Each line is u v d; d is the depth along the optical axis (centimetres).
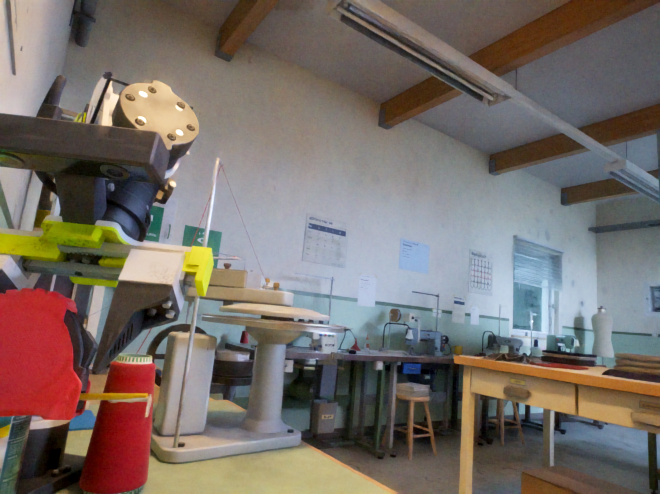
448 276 472.9
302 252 368.9
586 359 212.5
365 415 391.0
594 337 592.8
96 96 39.5
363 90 415.6
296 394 319.6
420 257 449.8
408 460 327.2
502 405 408.2
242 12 298.9
